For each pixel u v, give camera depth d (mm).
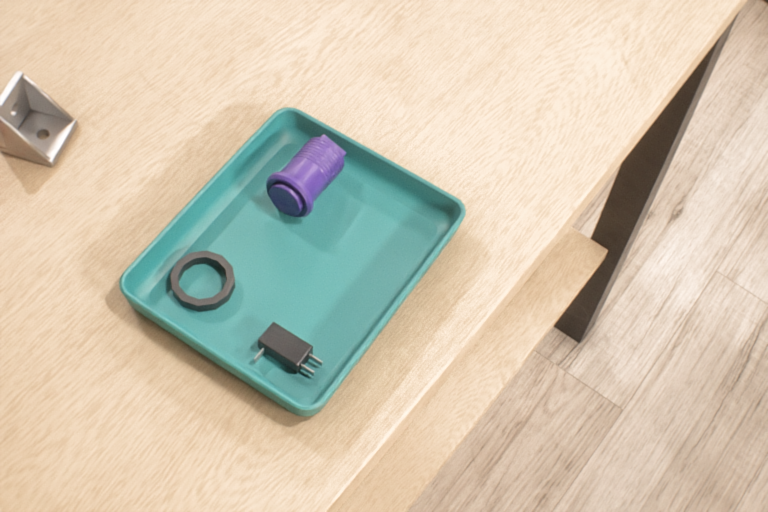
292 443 590
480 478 1373
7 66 721
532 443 1406
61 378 598
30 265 636
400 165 700
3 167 674
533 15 787
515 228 681
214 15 761
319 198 677
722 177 1680
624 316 1524
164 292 631
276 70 736
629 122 738
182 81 725
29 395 590
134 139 695
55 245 646
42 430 580
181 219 641
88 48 735
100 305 626
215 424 592
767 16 1902
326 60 745
